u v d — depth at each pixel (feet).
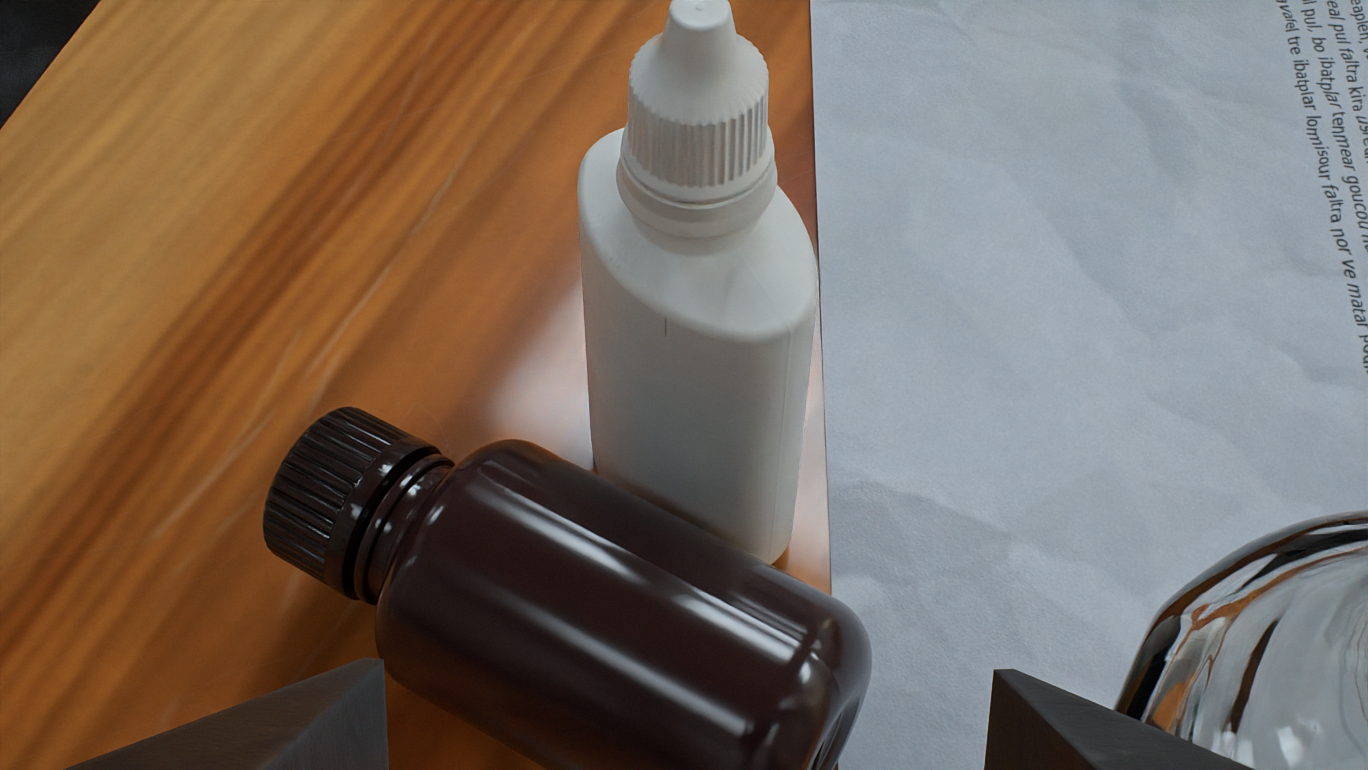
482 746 0.919
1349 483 1.008
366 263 1.091
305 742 0.403
